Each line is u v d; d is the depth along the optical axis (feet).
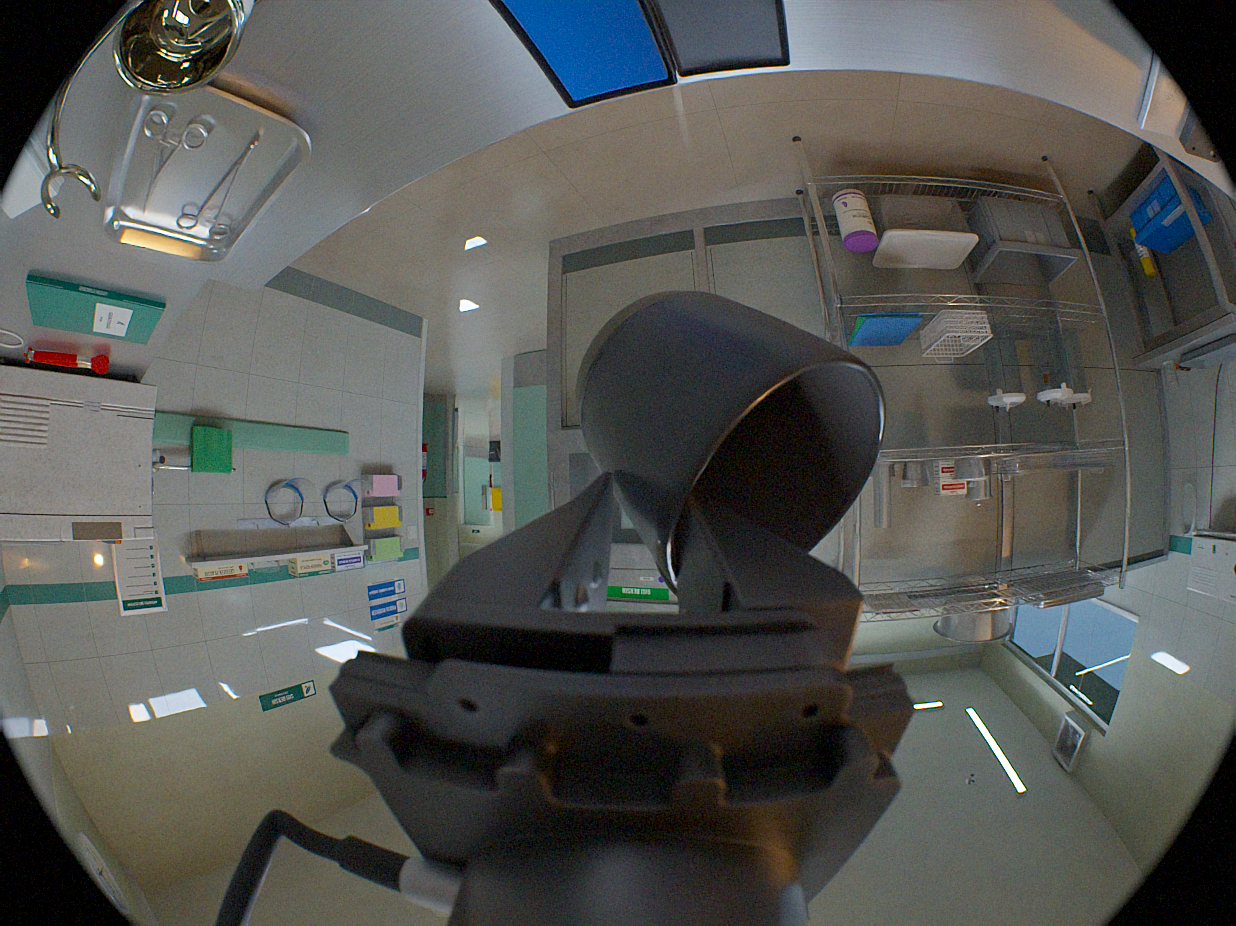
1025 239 2.865
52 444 1.073
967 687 8.430
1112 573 2.996
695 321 0.414
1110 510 3.131
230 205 0.773
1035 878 1.690
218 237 0.865
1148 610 2.694
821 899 3.460
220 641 4.122
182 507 3.871
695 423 0.340
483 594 0.205
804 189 4.703
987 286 3.972
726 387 0.336
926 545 4.273
